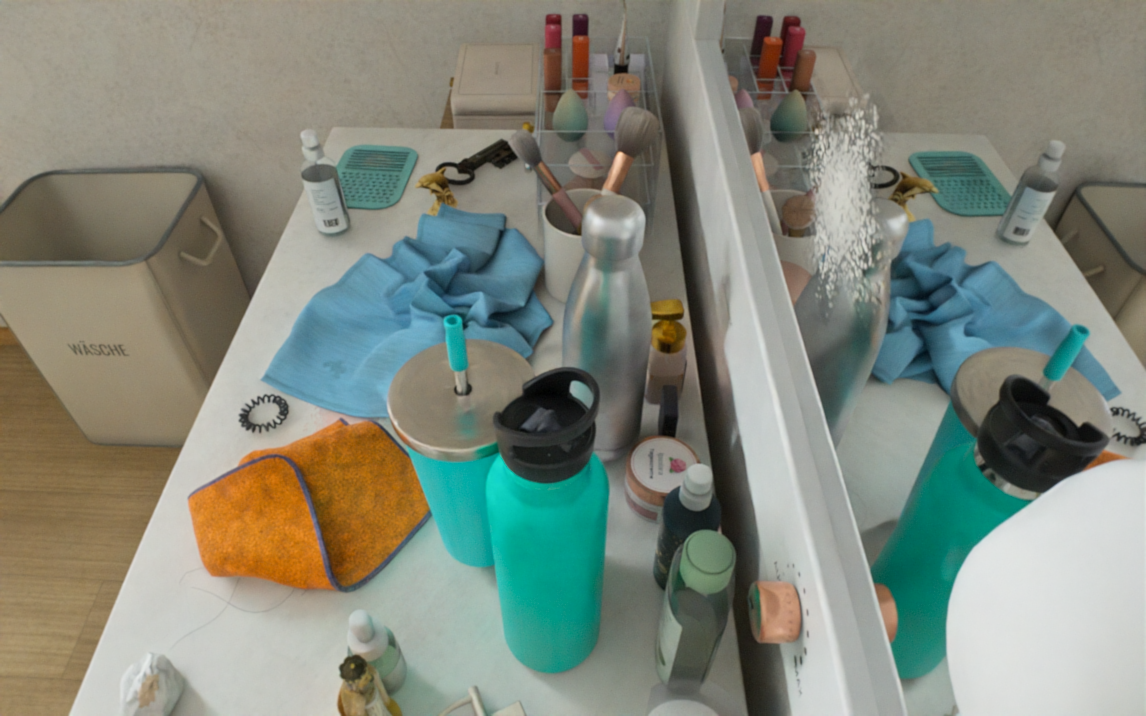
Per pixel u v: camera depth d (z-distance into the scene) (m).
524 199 0.968
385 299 0.792
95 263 1.250
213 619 0.573
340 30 1.278
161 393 1.493
